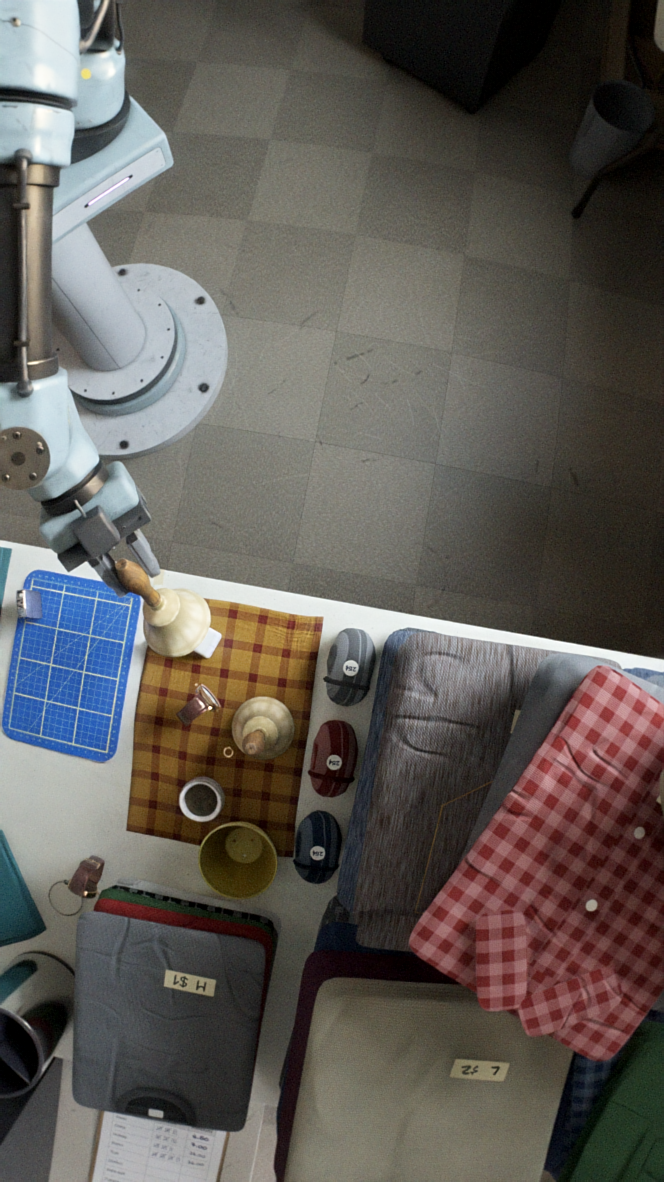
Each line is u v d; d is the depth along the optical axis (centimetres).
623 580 163.7
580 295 168.7
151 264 163.9
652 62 174.3
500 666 65.7
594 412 166.5
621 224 170.4
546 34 162.8
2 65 33.0
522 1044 60.1
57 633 88.2
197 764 87.4
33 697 87.6
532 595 163.3
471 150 171.7
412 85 173.3
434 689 65.0
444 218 170.0
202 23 174.9
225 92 172.9
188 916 77.9
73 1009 79.8
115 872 86.4
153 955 73.0
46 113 35.7
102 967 72.8
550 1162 71.4
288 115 172.2
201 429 165.7
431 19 146.3
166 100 172.7
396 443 165.6
